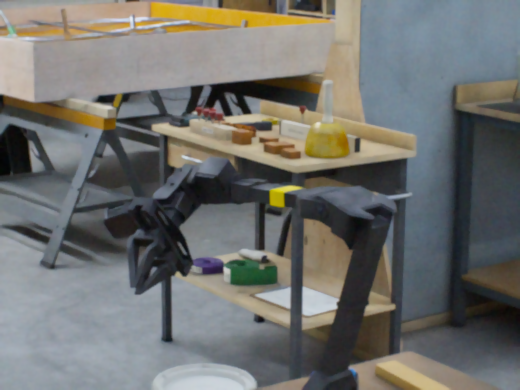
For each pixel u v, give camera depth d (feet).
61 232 19.310
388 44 15.415
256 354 15.709
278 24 24.862
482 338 16.298
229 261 15.456
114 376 14.924
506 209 17.135
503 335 16.408
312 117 15.559
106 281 18.662
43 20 26.758
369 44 15.248
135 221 6.324
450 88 16.131
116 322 16.851
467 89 16.206
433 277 16.589
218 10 26.183
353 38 15.091
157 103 28.456
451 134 16.289
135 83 20.948
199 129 15.029
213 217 22.479
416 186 16.112
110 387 14.580
